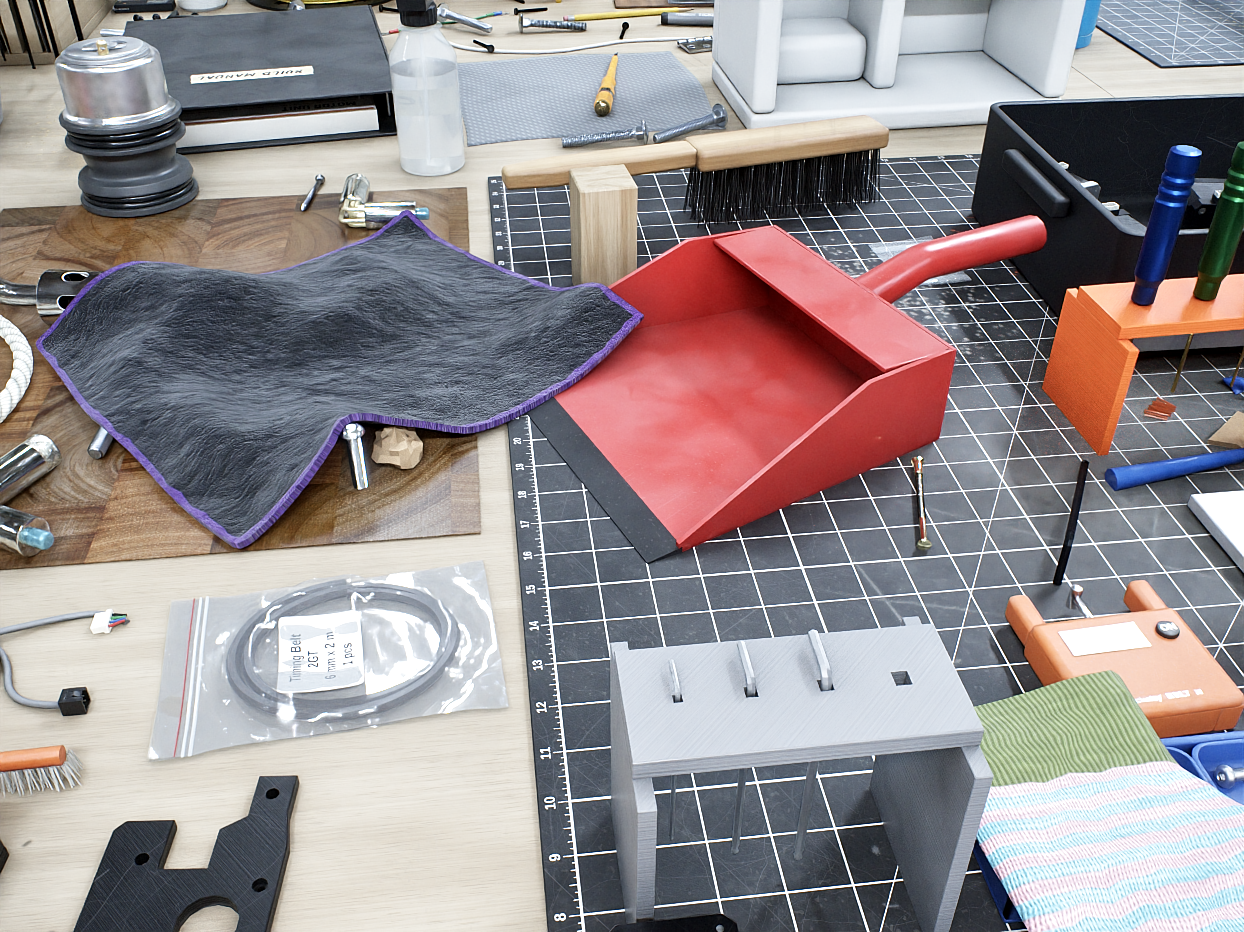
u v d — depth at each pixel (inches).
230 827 17.86
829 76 43.93
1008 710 18.82
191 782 18.84
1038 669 20.44
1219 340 29.07
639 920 15.09
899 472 25.47
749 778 18.77
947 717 14.57
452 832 18.07
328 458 25.98
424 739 19.56
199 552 23.37
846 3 45.48
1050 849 16.53
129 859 17.40
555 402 27.48
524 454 26.00
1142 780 17.57
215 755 19.29
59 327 29.42
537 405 27.42
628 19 54.32
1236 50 50.17
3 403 27.06
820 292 27.19
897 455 25.87
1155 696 19.15
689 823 18.07
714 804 18.36
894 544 23.50
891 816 17.60
